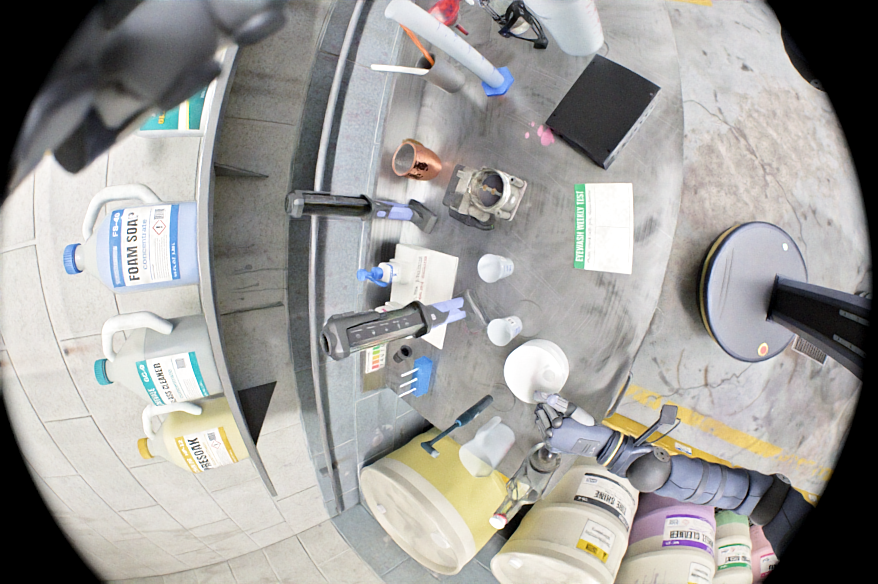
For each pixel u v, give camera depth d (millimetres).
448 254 609
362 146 567
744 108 364
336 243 612
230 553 495
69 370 147
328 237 590
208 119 164
